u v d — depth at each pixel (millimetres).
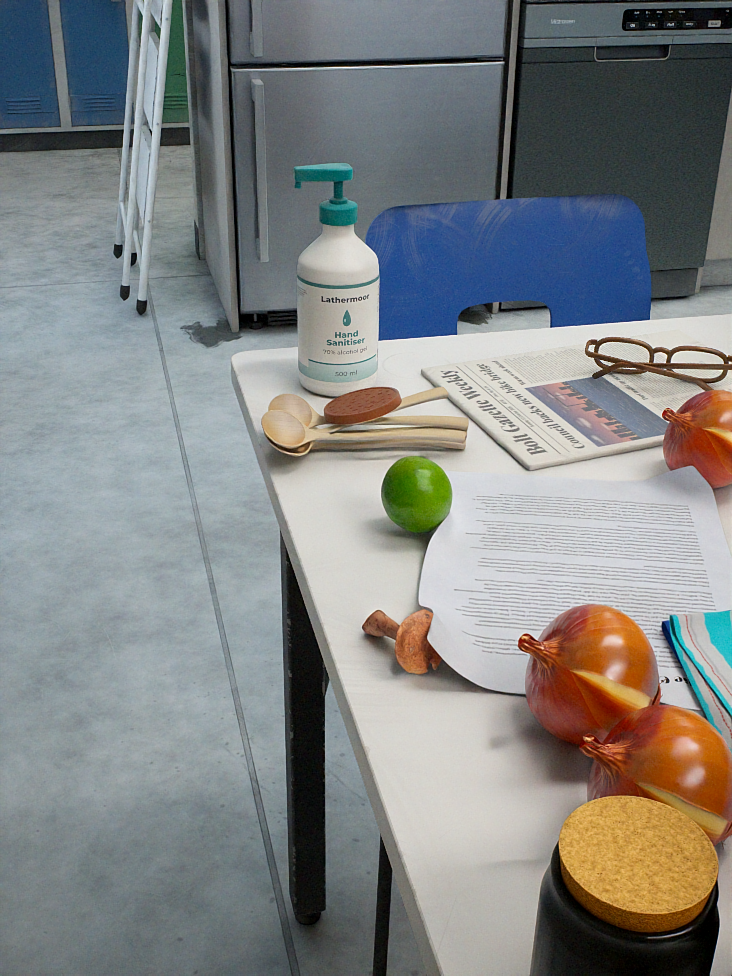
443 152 3014
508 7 2964
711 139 3199
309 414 987
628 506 900
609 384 1087
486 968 533
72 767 1702
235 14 2750
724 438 880
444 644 711
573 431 1000
